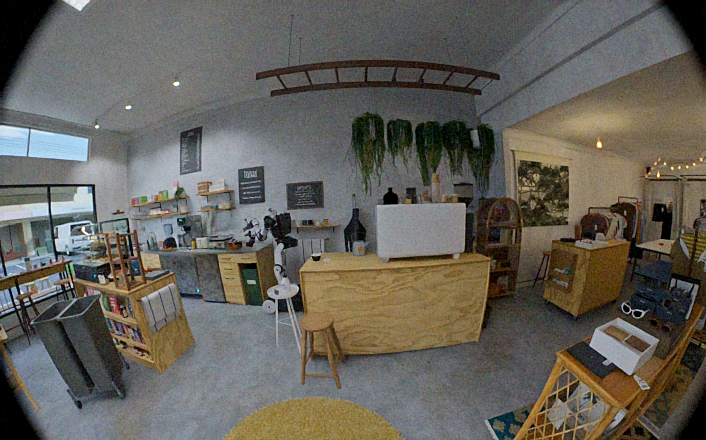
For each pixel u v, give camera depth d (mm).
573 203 2769
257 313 2714
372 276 1764
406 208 1745
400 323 1832
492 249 2901
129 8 632
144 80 1695
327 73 2734
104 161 2505
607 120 1428
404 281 1773
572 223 2821
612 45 632
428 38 1913
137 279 1467
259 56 2073
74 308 789
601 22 586
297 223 3260
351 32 1854
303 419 1122
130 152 3088
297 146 3178
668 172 1925
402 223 1763
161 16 921
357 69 2673
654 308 429
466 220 1963
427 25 1685
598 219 2281
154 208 3122
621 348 404
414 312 1817
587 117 1552
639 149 1830
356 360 1820
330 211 3328
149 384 1103
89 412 522
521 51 1674
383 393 1395
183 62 1716
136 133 3002
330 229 3368
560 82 1361
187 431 823
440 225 1766
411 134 1806
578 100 1288
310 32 1794
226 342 1981
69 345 606
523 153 2637
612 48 647
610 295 1686
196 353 1699
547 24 1128
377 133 1752
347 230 3369
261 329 2321
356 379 1569
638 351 345
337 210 3327
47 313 557
